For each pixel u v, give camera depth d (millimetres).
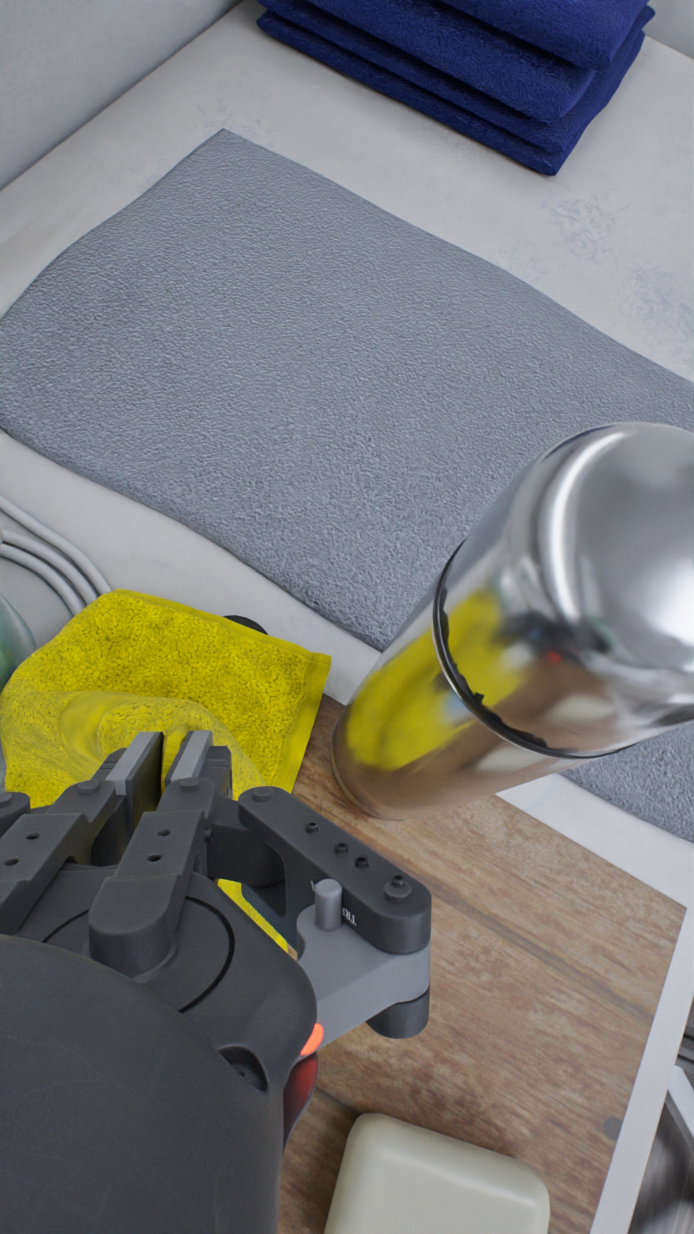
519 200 524
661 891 343
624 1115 302
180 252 448
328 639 366
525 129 513
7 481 373
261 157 492
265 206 475
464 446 424
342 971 111
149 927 100
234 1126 71
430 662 169
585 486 121
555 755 155
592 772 355
